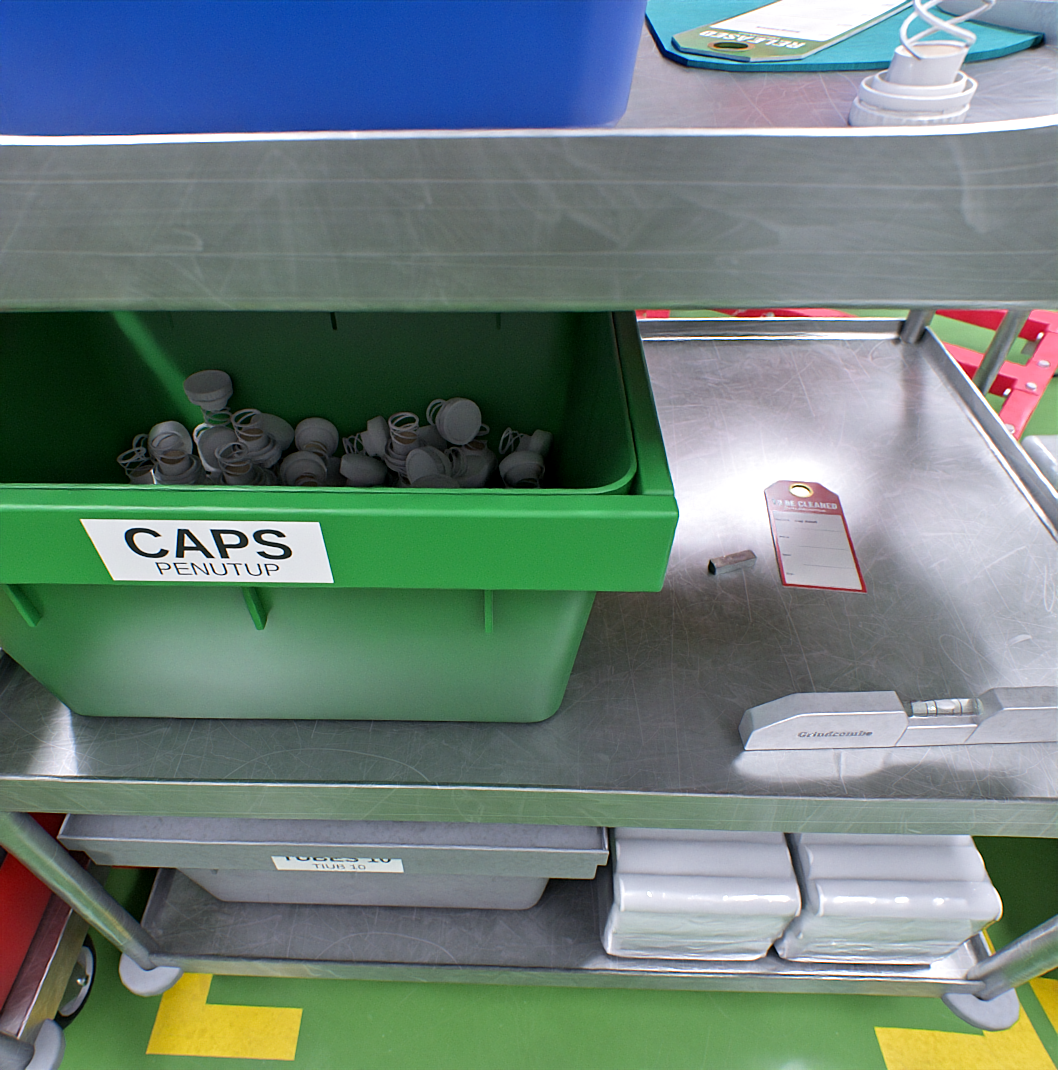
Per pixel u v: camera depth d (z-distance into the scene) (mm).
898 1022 808
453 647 414
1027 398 1408
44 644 425
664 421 723
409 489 317
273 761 473
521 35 214
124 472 584
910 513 623
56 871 553
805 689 503
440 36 215
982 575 572
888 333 823
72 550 331
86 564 337
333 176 195
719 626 542
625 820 456
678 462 678
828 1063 783
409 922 733
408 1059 794
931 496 637
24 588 383
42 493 320
